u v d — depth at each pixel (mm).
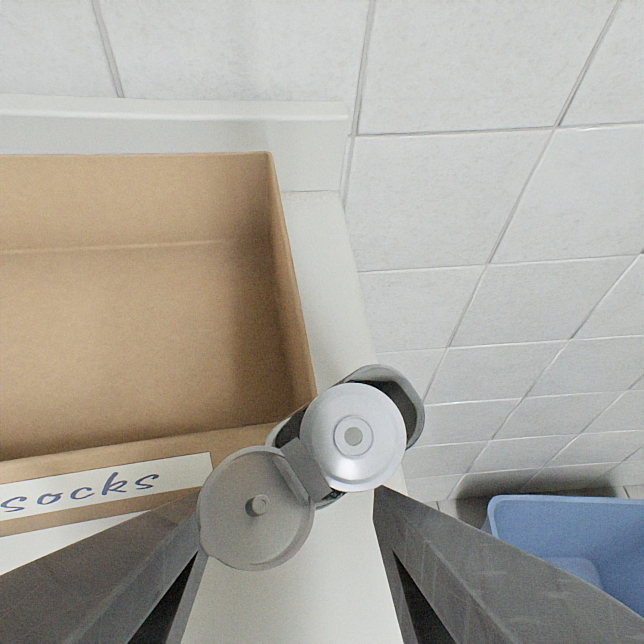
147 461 221
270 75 368
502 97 407
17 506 231
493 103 410
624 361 775
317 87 379
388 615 250
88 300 329
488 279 581
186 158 310
